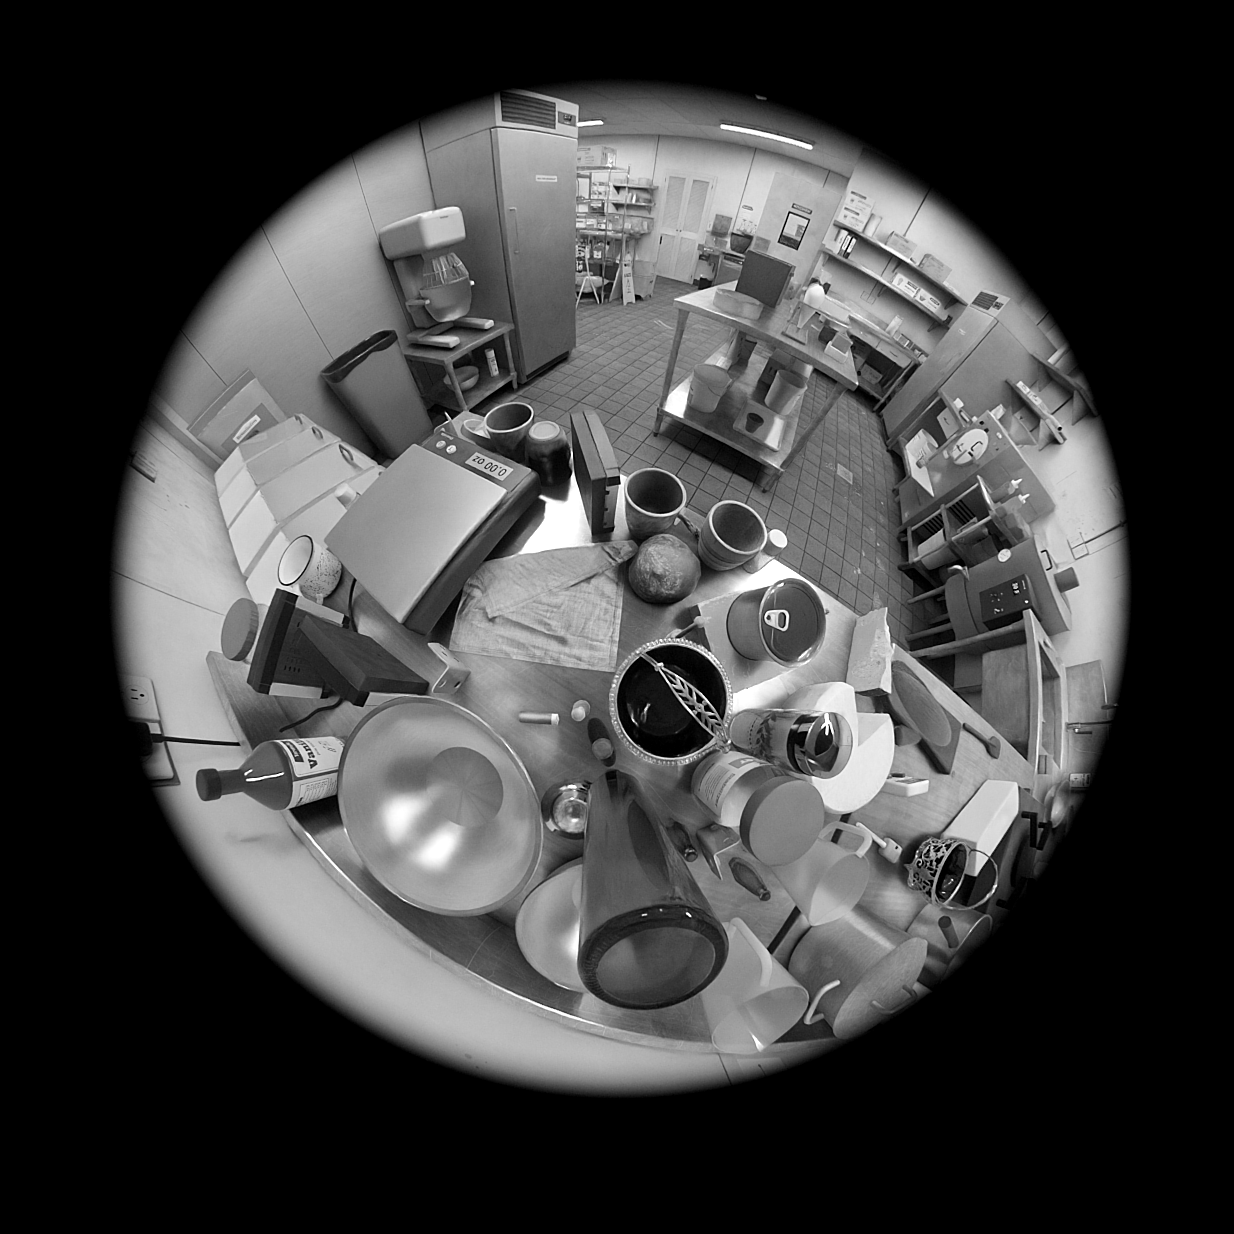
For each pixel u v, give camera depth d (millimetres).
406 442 1564
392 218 586
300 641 211
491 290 1215
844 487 1838
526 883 182
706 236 2847
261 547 427
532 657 356
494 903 170
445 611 367
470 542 342
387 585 294
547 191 754
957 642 891
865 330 1834
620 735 263
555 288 1404
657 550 360
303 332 681
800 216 1443
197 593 245
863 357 2270
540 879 252
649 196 2475
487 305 1330
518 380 1877
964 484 1095
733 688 355
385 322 1056
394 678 259
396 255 717
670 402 1590
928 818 280
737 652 362
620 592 397
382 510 331
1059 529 605
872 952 124
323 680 291
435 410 1784
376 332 1053
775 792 186
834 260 1635
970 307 848
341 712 294
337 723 287
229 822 91
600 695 348
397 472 357
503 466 387
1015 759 309
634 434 1774
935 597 1514
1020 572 644
